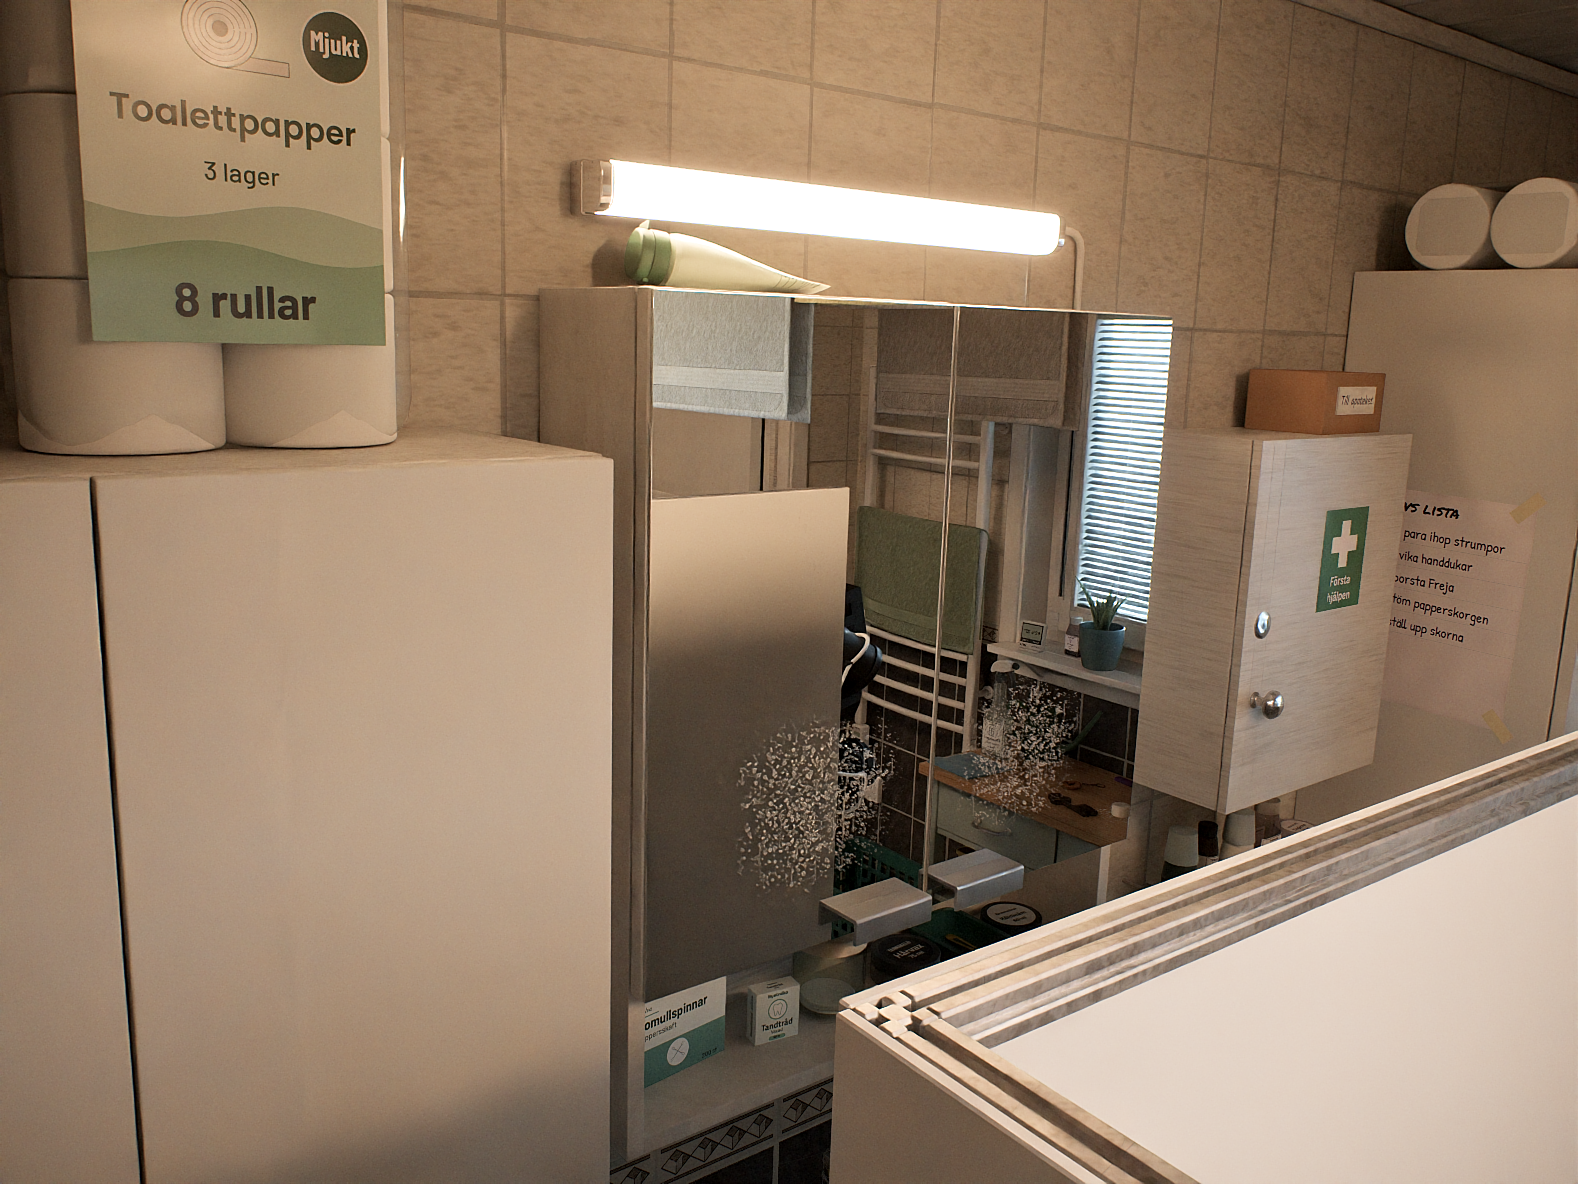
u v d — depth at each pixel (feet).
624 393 3.096
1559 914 2.418
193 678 2.240
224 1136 2.412
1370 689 5.513
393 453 2.610
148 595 2.173
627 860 3.293
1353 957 1.949
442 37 3.133
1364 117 5.695
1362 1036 2.012
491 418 3.382
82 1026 2.222
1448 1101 2.256
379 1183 2.631
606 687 2.770
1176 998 1.674
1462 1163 2.343
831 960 4.445
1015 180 4.422
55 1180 2.236
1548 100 6.749
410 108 3.115
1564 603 5.265
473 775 2.608
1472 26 5.948
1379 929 1.985
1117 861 5.476
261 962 2.400
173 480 2.167
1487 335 5.408
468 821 2.619
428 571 2.475
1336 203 5.670
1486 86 6.319
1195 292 5.149
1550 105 6.773
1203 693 4.989
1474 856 2.147
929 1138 1.196
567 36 3.335
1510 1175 2.498
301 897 2.427
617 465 3.153
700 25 3.567
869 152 4.009
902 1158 1.231
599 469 2.670
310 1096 2.506
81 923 2.193
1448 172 6.230
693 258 3.382
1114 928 1.522
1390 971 2.032
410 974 2.595
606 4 3.384
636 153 3.512
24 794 2.106
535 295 3.401
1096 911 1.548
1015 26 4.302
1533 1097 2.500
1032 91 4.400
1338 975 1.930
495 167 3.272
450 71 3.159
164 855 2.260
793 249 3.892
